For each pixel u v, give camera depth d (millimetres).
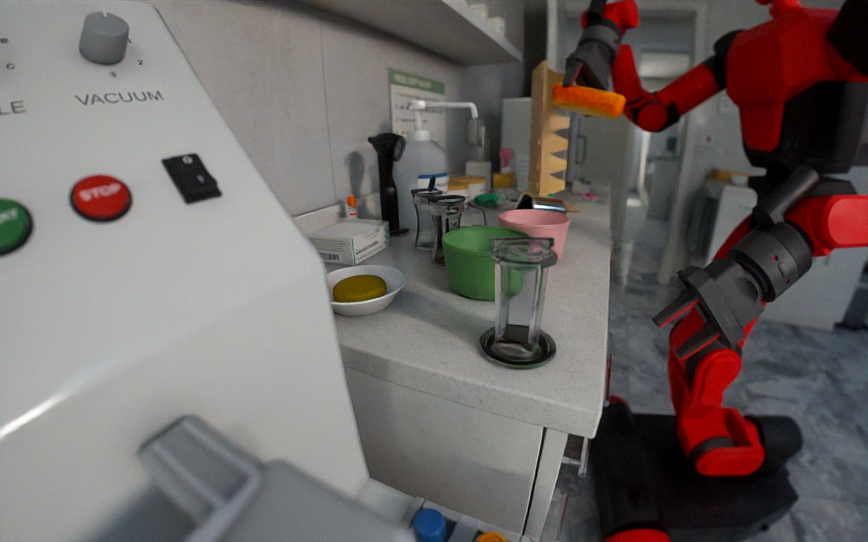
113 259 116
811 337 1756
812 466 964
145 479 112
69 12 131
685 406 768
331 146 626
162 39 181
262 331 168
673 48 2767
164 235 138
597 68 619
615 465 928
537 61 2084
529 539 225
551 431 258
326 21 540
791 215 345
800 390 1349
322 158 613
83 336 97
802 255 323
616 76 737
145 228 132
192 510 86
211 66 383
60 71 120
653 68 5227
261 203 189
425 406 304
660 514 758
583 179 1085
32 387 77
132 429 108
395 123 796
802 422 1168
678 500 813
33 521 70
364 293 365
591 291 412
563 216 522
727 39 642
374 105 720
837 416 1153
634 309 2213
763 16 1605
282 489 95
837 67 370
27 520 68
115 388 102
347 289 375
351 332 334
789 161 501
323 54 555
